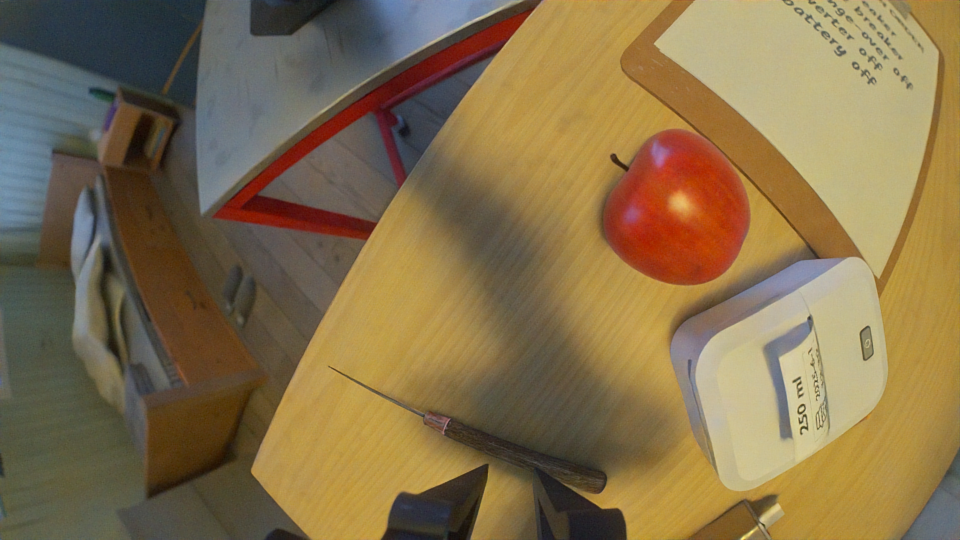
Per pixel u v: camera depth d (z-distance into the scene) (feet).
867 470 0.412
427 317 0.680
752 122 0.514
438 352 0.674
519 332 0.635
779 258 0.515
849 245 0.459
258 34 1.045
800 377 0.321
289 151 1.053
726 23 0.519
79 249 3.909
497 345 0.645
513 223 0.642
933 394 0.353
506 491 0.634
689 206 0.366
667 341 0.569
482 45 0.947
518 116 0.642
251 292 4.407
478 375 0.653
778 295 0.412
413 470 0.686
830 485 0.445
